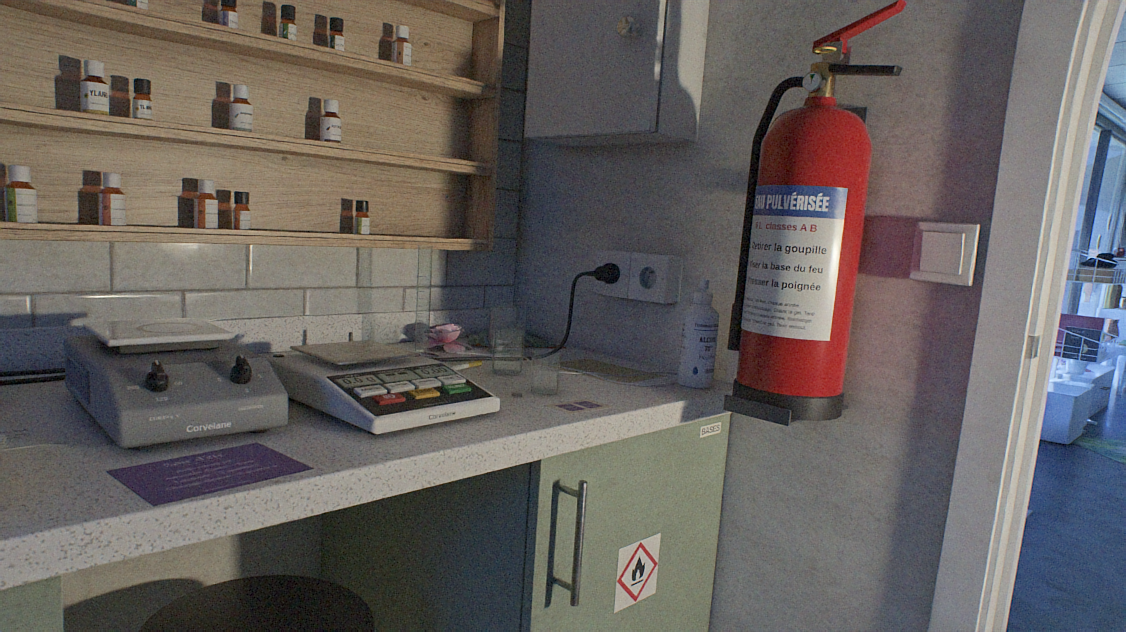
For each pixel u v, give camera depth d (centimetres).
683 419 109.5
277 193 121.9
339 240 122.3
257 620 97.7
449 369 98.2
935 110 99.4
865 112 105.7
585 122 127.3
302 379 90.0
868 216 106.9
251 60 115.6
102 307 106.9
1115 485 376.3
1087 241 640.2
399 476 75.1
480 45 142.4
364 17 127.7
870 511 109.2
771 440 120.1
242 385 78.7
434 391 89.7
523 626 98.2
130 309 109.6
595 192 144.0
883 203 105.2
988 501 96.4
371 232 135.1
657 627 118.7
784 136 97.2
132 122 98.3
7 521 54.7
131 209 106.9
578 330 149.5
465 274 152.5
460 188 147.4
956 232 97.3
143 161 107.0
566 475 97.6
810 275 97.0
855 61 106.7
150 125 99.9
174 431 72.8
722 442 124.1
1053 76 88.5
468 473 81.5
